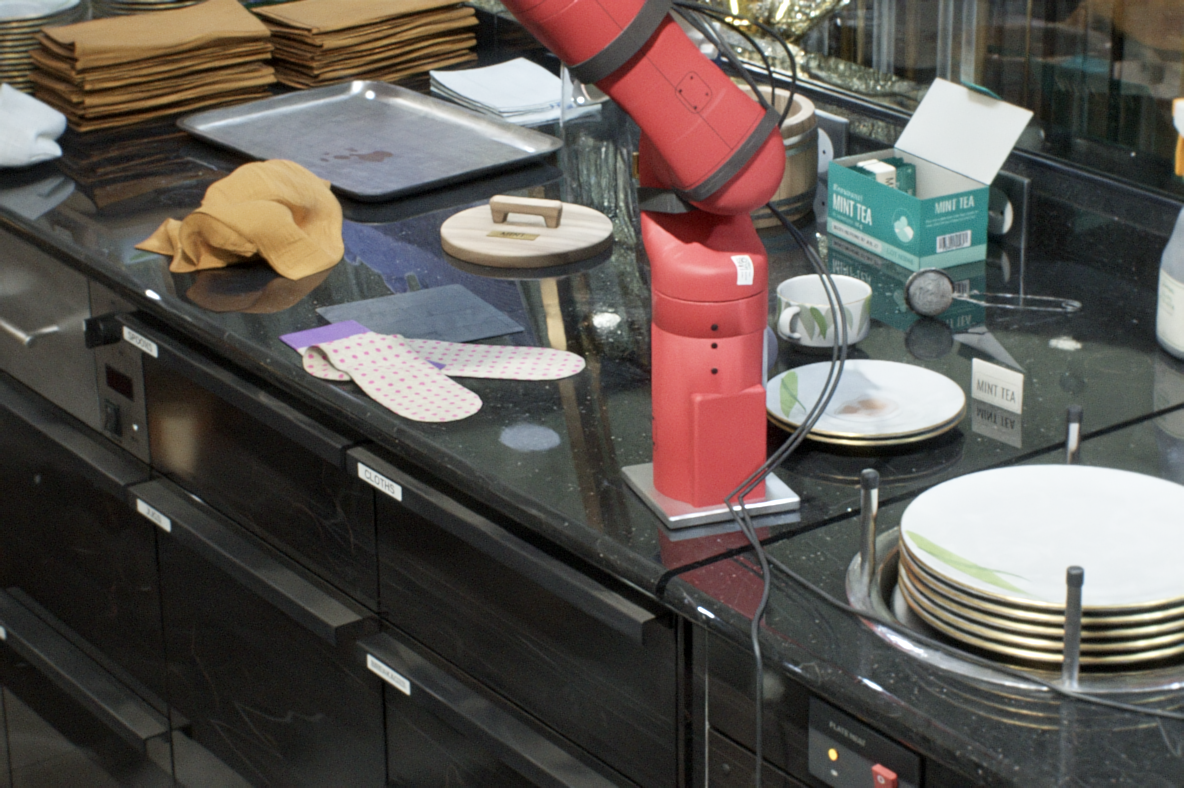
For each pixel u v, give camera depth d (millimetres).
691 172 2140
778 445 2404
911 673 2007
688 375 2225
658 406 2259
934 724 1939
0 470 3295
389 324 2694
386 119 3348
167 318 2770
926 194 2918
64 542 3187
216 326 2705
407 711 2608
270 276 2835
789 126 2932
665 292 2214
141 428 2947
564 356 2602
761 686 2064
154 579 3008
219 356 2752
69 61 3311
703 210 2233
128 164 3205
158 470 2937
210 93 3400
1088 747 1903
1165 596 2007
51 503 3192
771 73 2180
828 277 2244
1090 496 2190
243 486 2781
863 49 6599
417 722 2597
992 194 2899
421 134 3287
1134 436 2411
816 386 2479
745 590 2139
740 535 2232
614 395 2518
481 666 2476
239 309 2744
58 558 3212
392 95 3418
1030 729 1928
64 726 3315
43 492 3204
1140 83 6761
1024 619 2031
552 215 2902
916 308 2676
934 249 2813
